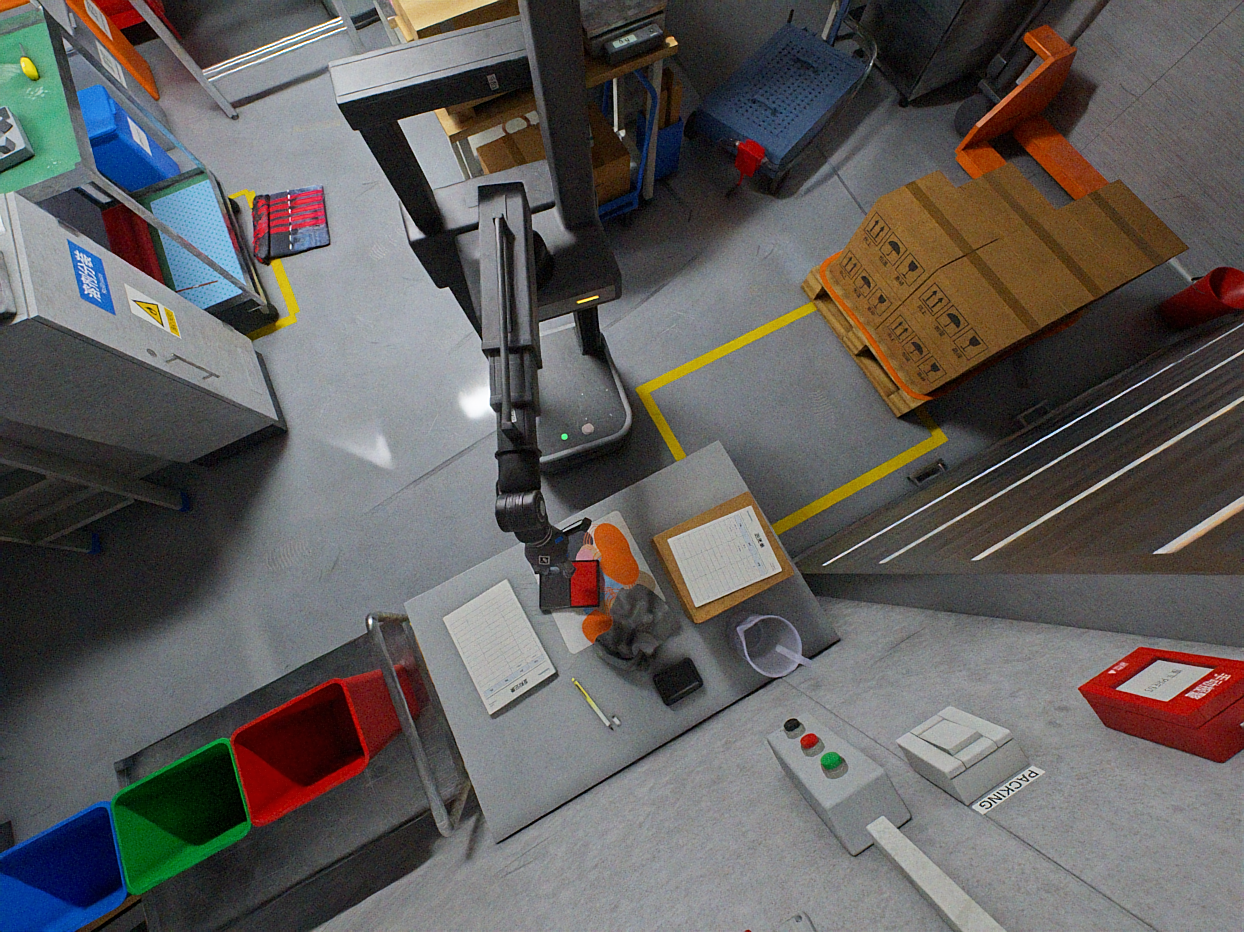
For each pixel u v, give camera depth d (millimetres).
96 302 1280
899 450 1911
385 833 1097
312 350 2064
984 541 938
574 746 928
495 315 767
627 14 1469
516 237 808
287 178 2322
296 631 1750
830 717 707
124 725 1670
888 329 1837
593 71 1520
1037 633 636
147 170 2127
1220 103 1795
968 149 2216
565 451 1664
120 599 1788
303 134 2397
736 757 739
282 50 2290
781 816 551
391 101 747
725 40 2541
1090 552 688
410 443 1943
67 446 1624
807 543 1815
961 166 2295
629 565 1019
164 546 1840
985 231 1557
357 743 1144
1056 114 2259
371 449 1938
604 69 1522
